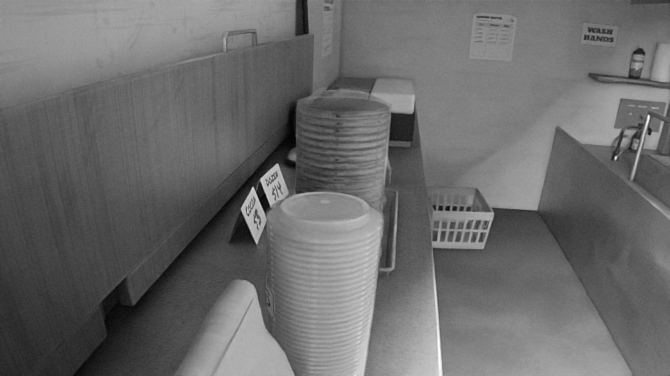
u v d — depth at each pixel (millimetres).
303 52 1440
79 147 438
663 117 1795
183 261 710
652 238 1514
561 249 2390
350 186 454
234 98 870
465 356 1620
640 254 1582
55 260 416
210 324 314
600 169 2006
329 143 436
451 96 2664
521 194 2858
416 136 1451
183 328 557
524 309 1892
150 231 601
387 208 912
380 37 2574
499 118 2680
